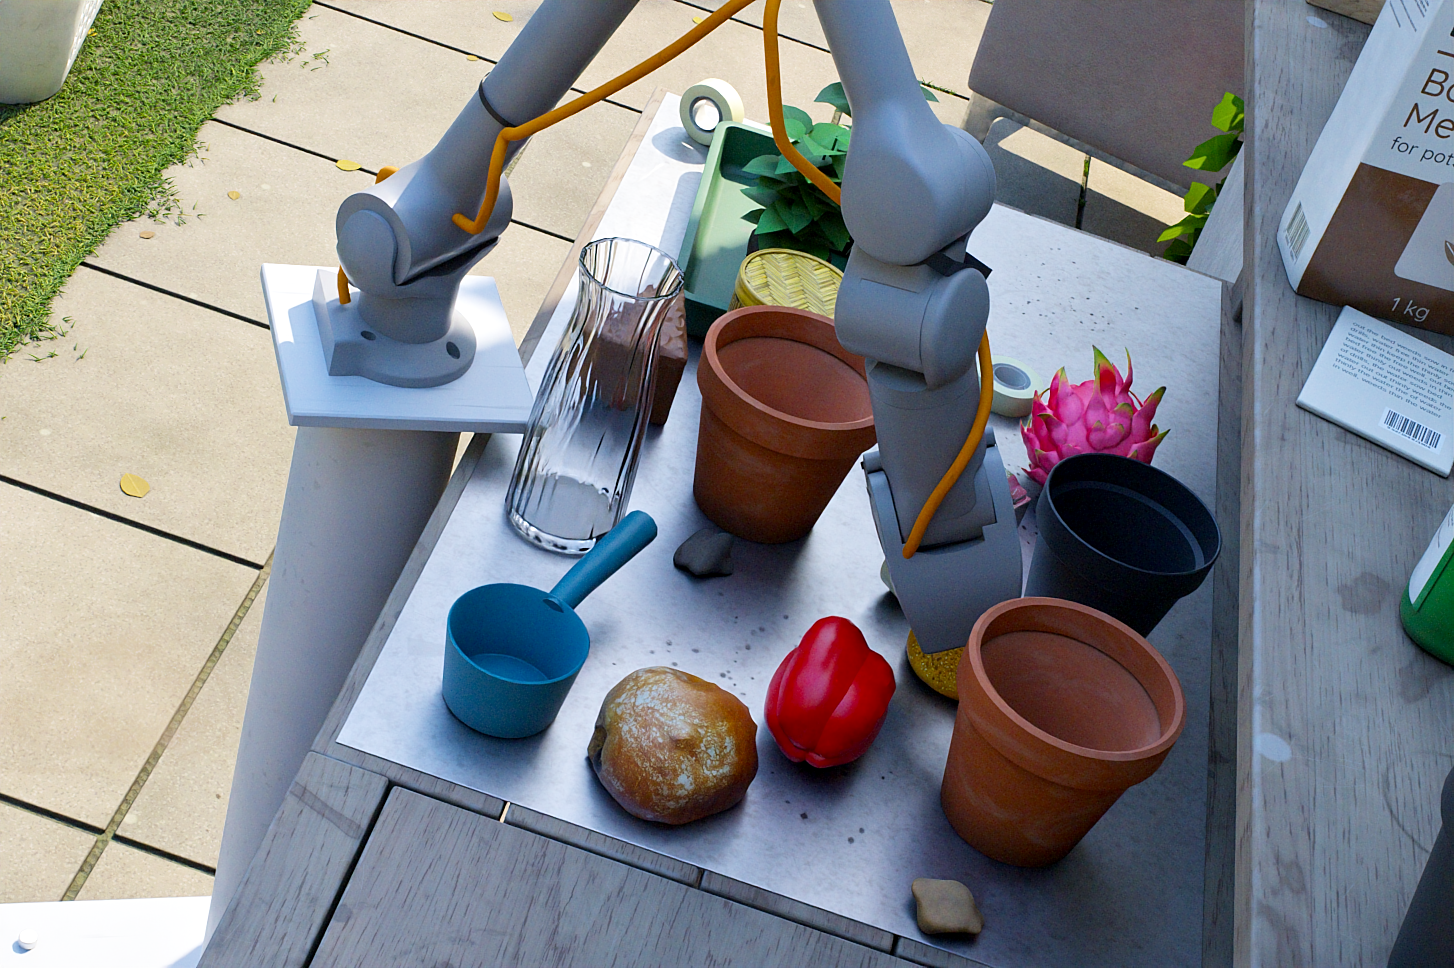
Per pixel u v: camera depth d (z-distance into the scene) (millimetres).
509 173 3478
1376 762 849
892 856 1314
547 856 1244
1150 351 1848
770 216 1661
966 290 1235
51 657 2426
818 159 1640
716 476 1488
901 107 1200
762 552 1505
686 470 1554
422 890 1202
